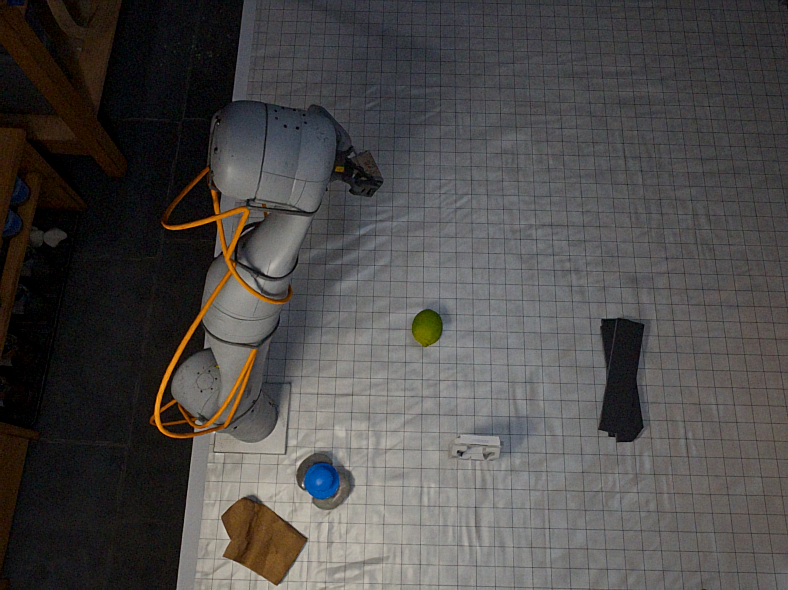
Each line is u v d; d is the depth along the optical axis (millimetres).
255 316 742
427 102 1431
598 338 1272
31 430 1970
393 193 1364
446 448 1207
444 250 1326
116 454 2003
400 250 1325
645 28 1495
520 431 1217
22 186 1925
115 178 2287
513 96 1437
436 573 1142
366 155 1178
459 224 1343
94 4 2252
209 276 740
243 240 722
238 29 2481
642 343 1270
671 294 1301
